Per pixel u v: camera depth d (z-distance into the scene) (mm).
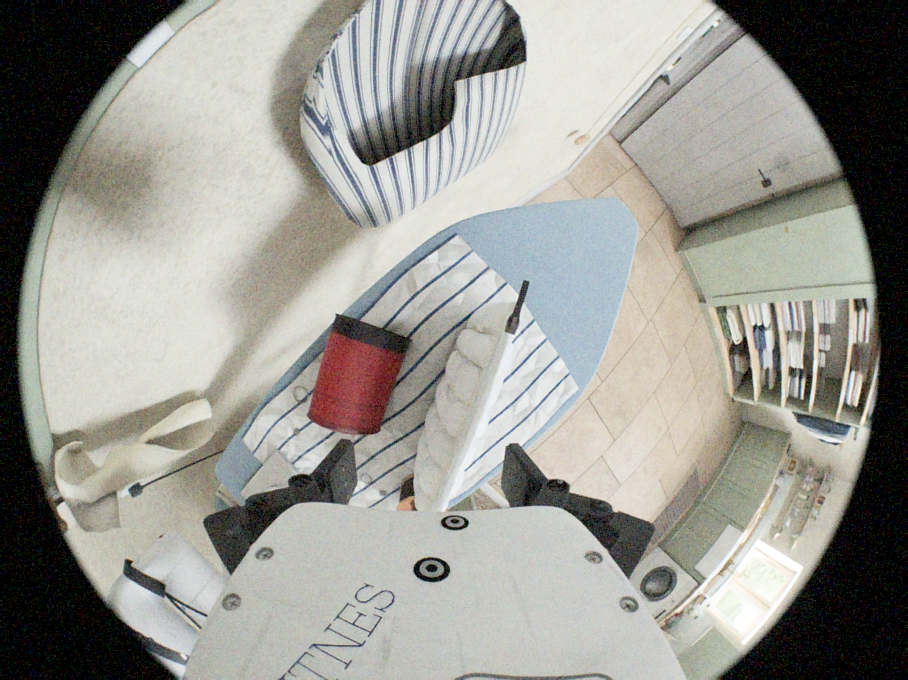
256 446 351
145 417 194
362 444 365
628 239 386
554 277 377
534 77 254
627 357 1332
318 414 284
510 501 111
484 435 378
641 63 235
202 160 95
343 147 133
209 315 252
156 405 218
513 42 116
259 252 262
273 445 353
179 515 284
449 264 364
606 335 388
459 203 671
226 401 490
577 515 74
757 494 749
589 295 382
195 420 279
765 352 877
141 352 148
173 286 158
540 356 378
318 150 129
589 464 1343
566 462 1328
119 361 110
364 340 292
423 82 159
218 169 118
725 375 1381
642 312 1332
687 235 1313
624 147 1260
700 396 1422
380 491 367
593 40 155
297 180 215
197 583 75
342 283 579
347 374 289
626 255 386
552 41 161
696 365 1401
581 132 669
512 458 117
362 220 248
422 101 191
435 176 238
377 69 112
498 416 378
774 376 834
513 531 54
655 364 1355
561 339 381
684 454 1437
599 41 157
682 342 1375
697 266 1188
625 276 387
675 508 1471
